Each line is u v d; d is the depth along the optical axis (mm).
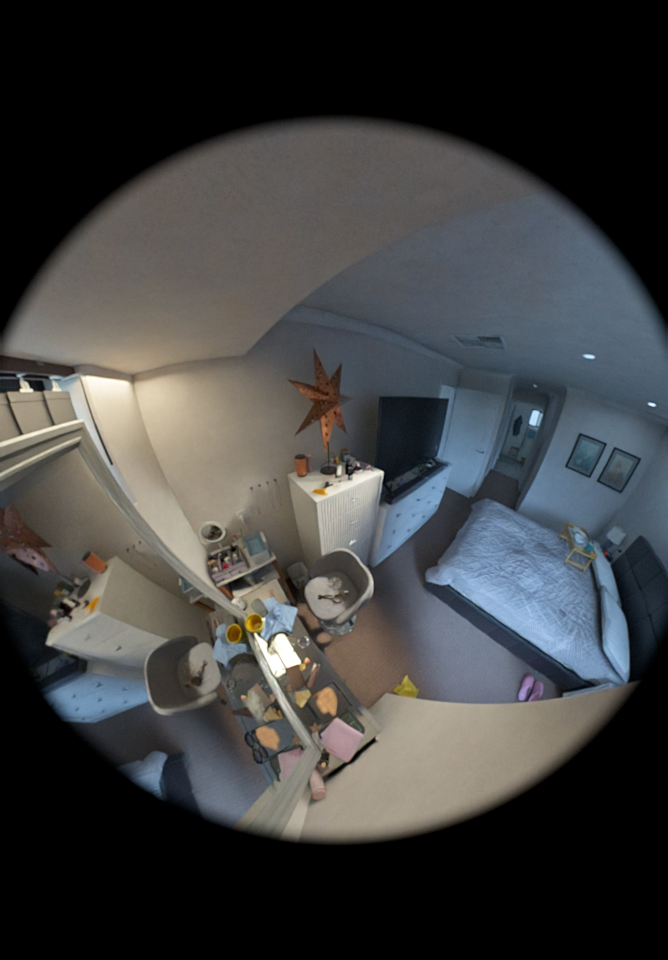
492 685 698
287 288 240
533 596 857
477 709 188
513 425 4691
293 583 1777
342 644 1245
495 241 169
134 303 130
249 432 1030
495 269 271
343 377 1271
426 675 930
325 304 785
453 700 701
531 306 365
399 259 365
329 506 1124
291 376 1037
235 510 1171
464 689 750
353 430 1566
